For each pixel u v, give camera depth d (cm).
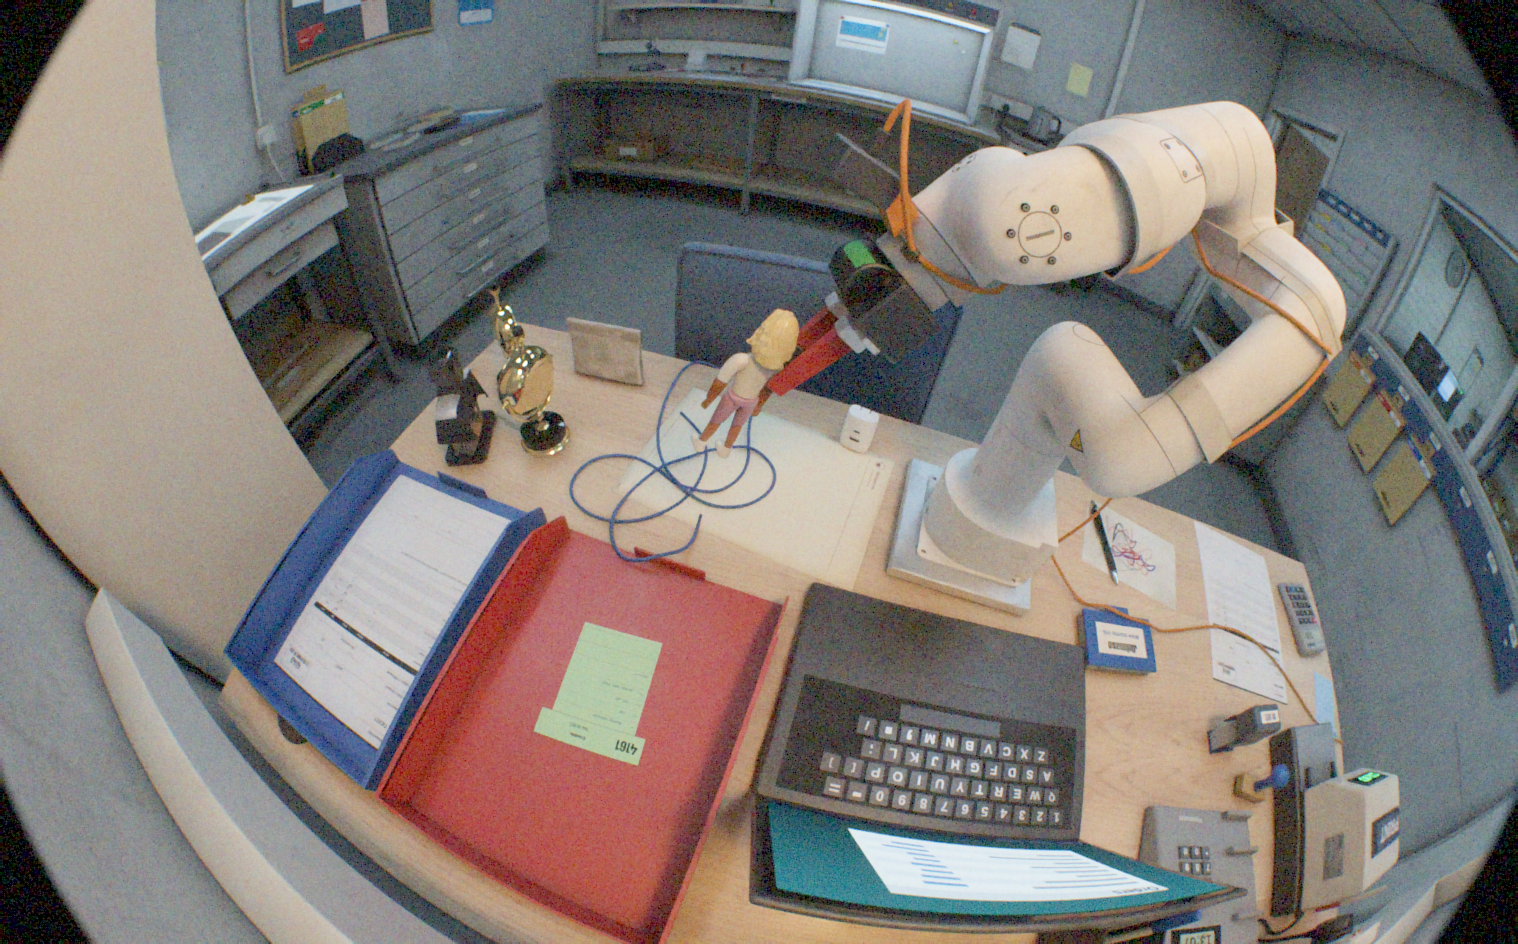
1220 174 20.2
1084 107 229.0
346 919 12.4
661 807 36.1
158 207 19.1
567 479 58.3
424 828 27.2
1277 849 27.2
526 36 215.5
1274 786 29.8
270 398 123.4
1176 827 31.8
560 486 57.5
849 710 42.4
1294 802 28.8
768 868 19.9
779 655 47.1
